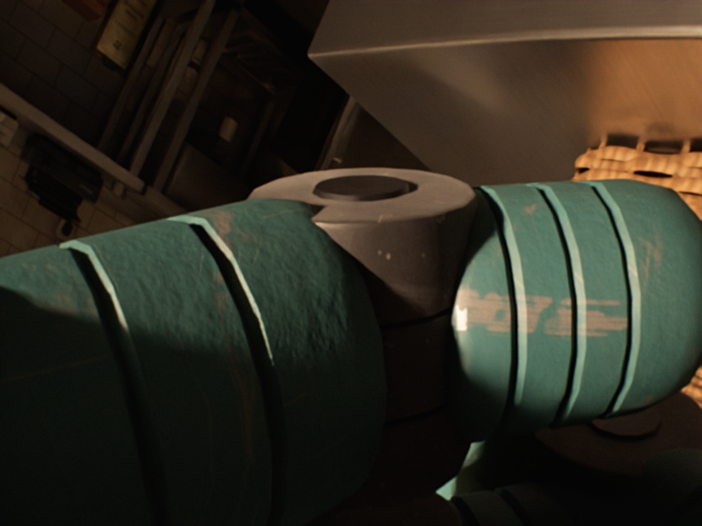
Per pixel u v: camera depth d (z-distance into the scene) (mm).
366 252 63
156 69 3005
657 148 333
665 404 103
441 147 500
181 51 2462
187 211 2527
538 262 69
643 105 307
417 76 414
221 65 3266
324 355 57
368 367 60
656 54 267
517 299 68
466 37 347
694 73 263
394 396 66
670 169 315
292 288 57
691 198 301
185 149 2626
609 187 77
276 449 54
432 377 67
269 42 2678
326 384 57
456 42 354
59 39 2771
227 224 59
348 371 58
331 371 57
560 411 74
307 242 61
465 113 425
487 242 69
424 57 386
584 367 70
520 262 69
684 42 250
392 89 451
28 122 2263
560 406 74
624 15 272
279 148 2466
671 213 74
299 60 2762
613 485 88
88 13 2654
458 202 68
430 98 433
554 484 94
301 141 2364
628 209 74
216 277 54
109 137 2912
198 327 51
